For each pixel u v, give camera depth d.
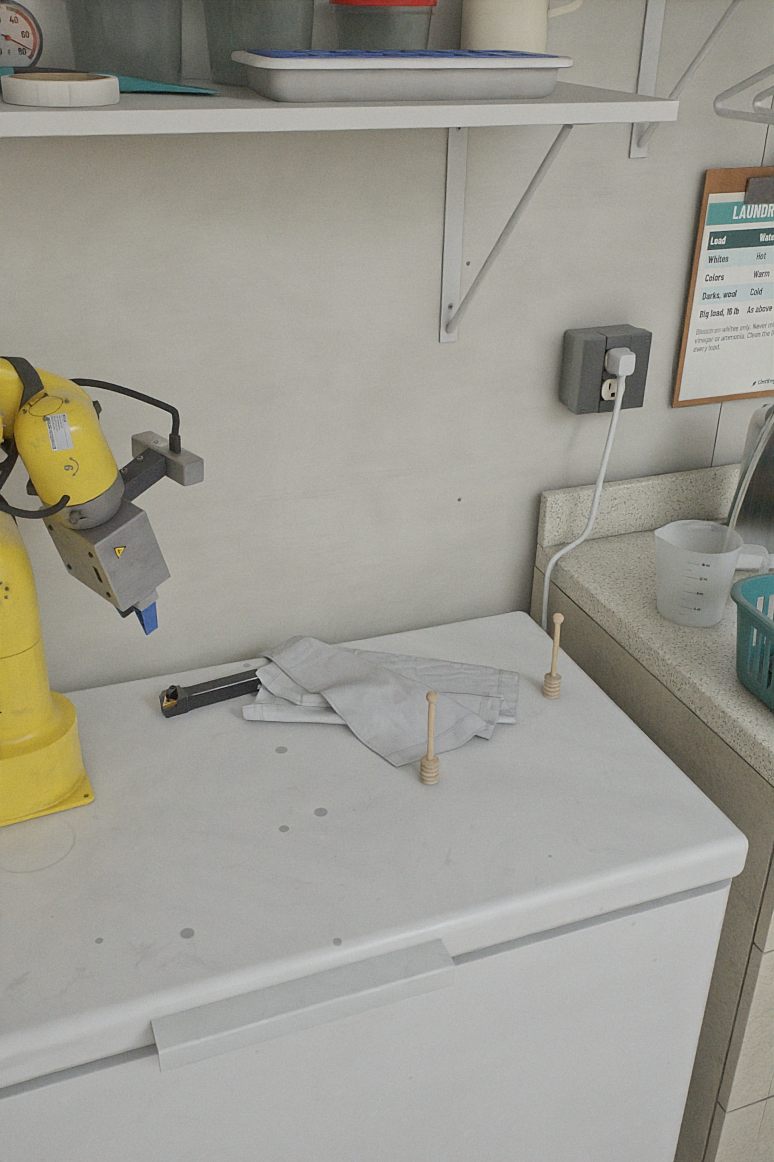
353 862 1.074
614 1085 1.226
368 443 1.437
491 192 1.347
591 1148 1.265
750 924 1.243
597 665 1.476
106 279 1.231
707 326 1.528
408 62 0.969
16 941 0.980
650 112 1.049
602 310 1.475
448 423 1.466
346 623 1.548
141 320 1.264
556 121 1.020
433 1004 1.056
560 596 1.543
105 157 1.176
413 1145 1.142
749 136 1.439
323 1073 1.043
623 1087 1.234
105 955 0.967
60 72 0.978
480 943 1.036
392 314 1.370
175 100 0.966
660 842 1.108
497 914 1.029
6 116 0.860
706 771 1.277
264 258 1.283
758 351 1.578
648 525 1.622
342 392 1.392
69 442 0.996
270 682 1.324
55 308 1.225
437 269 1.365
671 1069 1.253
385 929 1.000
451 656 1.407
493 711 1.276
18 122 0.864
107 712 1.285
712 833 1.122
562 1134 1.231
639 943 1.130
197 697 1.289
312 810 1.140
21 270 1.195
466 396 1.458
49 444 0.992
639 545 1.583
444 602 1.593
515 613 1.506
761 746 1.176
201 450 1.359
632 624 1.386
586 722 1.286
